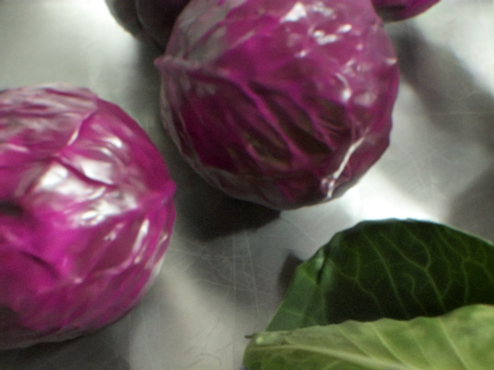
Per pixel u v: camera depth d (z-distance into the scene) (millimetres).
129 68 725
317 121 546
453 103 726
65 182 497
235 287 642
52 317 529
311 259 637
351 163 593
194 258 651
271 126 552
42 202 492
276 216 669
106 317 554
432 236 594
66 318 532
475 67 745
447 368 519
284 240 660
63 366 611
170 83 584
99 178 504
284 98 543
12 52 729
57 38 737
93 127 513
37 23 744
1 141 504
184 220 664
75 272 514
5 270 505
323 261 637
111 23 746
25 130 505
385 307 619
